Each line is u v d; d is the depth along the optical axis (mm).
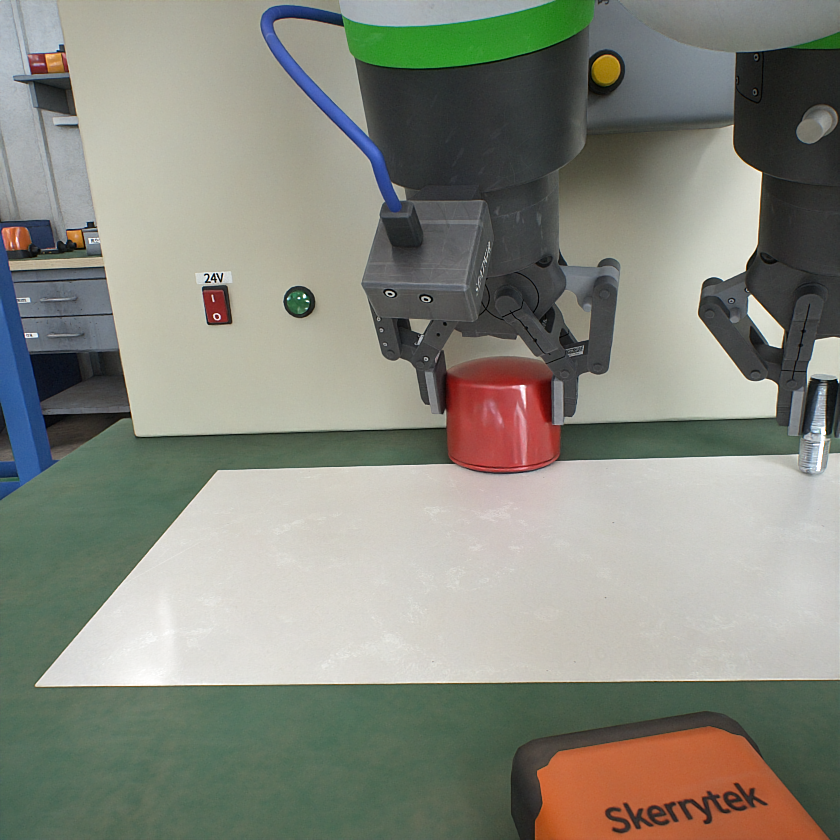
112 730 236
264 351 512
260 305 501
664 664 254
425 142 284
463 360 507
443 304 261
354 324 502
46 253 3198
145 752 226
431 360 415
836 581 300
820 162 266
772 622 275
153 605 308
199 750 226
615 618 282
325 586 316
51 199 3571
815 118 250
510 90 267
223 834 195
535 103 274
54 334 2985
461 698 243
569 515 374
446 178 292
